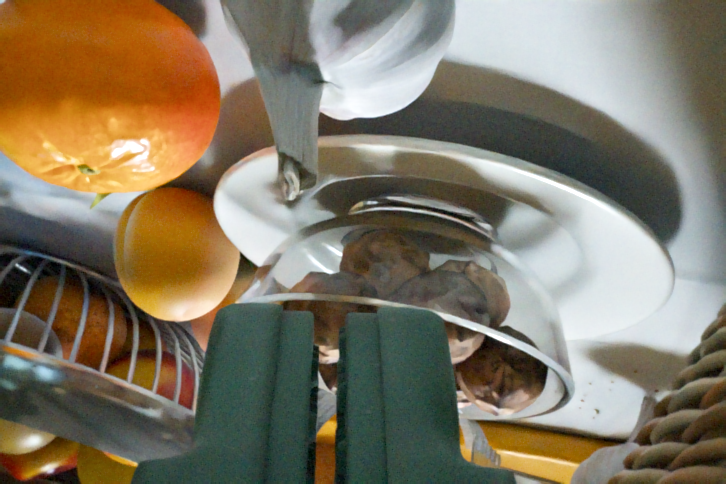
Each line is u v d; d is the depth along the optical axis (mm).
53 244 508
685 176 311
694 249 355
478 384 332
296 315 102
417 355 95
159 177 286
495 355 329
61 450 615
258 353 94
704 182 312
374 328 100
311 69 219
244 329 98
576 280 372
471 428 546
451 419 89
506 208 341
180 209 383
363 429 86
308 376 92
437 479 79
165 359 507
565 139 307
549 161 321
